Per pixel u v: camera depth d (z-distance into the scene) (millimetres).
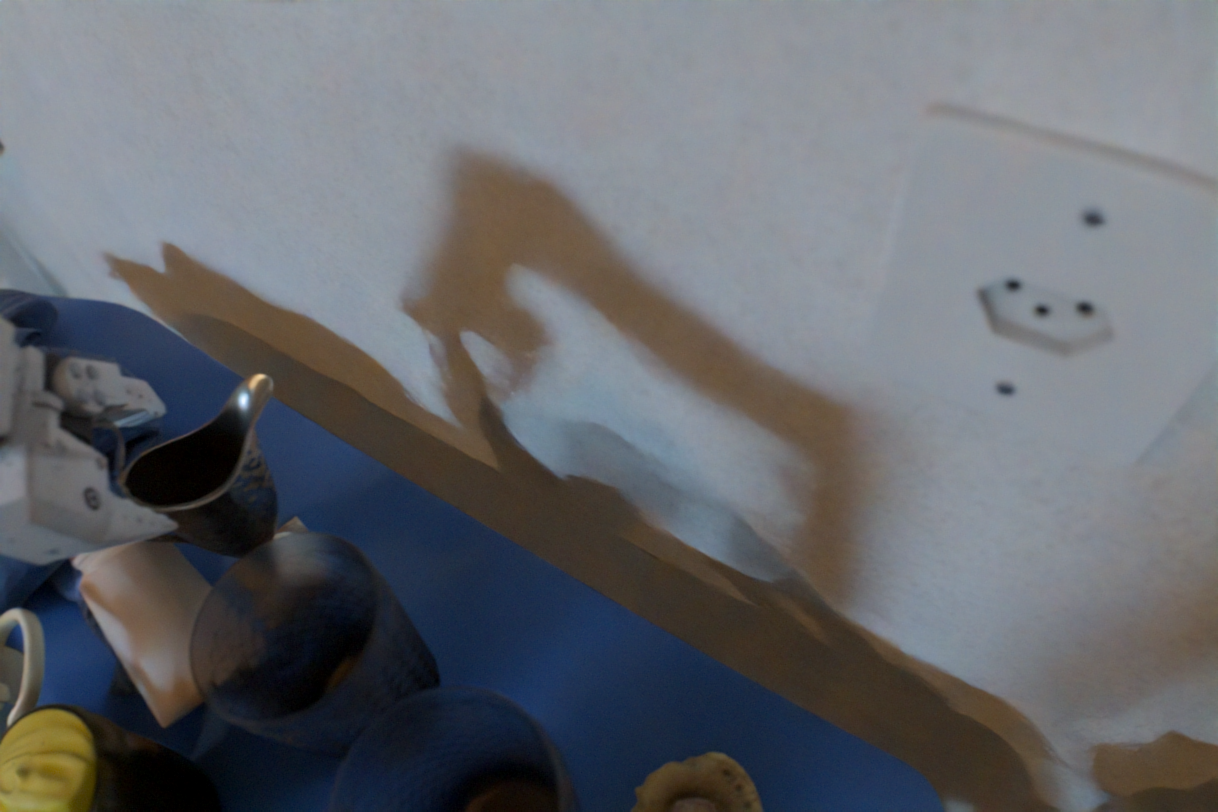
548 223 259
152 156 453
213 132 369
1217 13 103
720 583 409
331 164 319
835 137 170
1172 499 183
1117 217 134
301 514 399
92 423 224
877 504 267
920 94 150
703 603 448
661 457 340
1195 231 126
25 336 459
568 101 211
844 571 318
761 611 404
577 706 313
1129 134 129
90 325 548
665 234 228
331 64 264
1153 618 220
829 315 213
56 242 961
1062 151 132
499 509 557
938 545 263
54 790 198
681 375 280
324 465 423
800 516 305
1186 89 116
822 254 198
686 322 255
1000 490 223
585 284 274
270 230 419
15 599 321
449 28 216
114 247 725
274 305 519
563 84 207
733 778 273
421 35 225
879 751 289
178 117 382
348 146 300
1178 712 246
